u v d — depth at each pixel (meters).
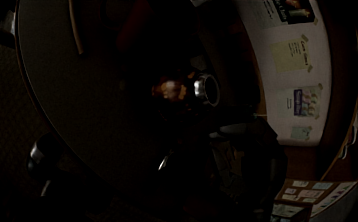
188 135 0.239
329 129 0.229
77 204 0.166
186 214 0.240
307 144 0.406
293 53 0.270
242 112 0.277
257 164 0.129
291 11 0.168
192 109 0.133
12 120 0.284
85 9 0.095
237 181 0.125
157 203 0.186
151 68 0.182
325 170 0.199
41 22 0.050
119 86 0.149
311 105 0.312
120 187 0.144
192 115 0.139
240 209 0.134
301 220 0.497
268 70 0.396
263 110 0.510
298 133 0.427
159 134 0.193
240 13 0.311
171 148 0.191
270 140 0.111
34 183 0.369
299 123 0.403
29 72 0.060
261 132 0.114
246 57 0.414
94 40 0.118
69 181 0.192
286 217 0.956
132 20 0.091
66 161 0.632
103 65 0.132
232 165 0.399
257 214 0.096
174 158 0.215
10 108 0.265
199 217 0.190
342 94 0.118
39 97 0.076
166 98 0.133
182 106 0.131
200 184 0.272
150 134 0.182
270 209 0.094
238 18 0.321
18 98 0.329
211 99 0.161
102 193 0.275
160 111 0.145
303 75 0.287
